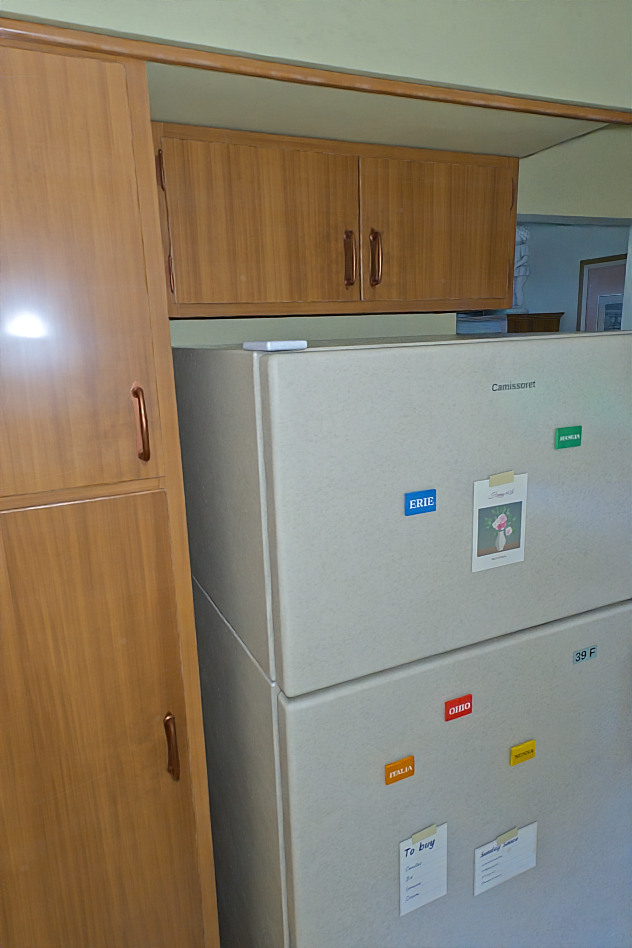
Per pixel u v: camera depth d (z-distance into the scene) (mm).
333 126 1211
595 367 1044
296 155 1254
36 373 867
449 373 922
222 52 883
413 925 1119
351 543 907
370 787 1015
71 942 1061
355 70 959
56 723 976
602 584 1159
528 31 1068
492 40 1043
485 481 989
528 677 1124
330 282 1338
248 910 1315
